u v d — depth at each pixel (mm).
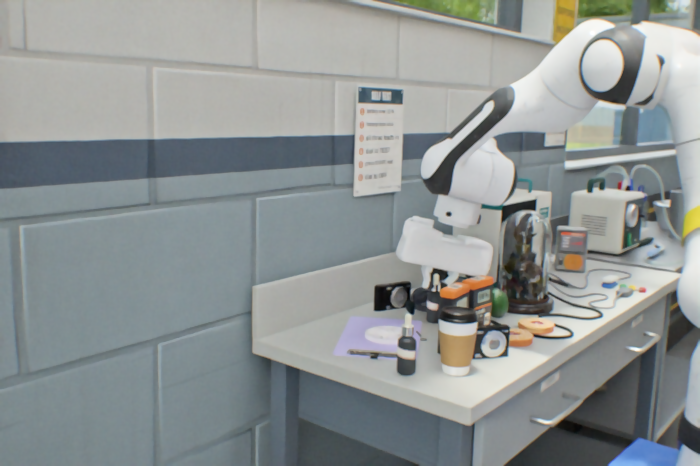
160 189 1142
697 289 849
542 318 1453
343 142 1490
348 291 1525
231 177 1258
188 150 1176
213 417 1300
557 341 1356
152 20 1092
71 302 1045
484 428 1127
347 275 1515
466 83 1857
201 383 1267
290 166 1374
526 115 1141
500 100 1157
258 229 1329
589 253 2222
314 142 1419
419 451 1201
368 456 1720
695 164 906
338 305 1503
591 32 1045
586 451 2069
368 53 1519
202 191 1211
